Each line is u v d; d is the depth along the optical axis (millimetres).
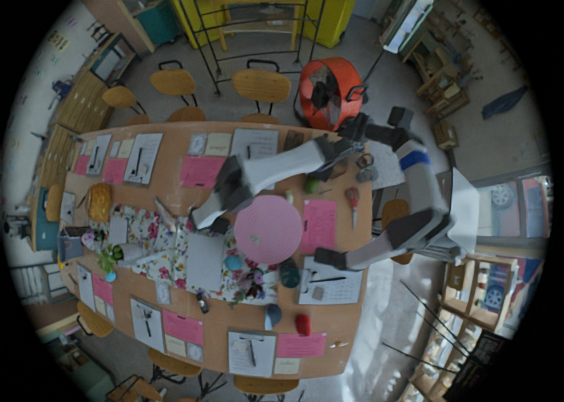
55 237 774
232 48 1738
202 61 1682
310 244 563
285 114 1517
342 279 524
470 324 567
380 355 1044
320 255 541
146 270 518
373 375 978
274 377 442
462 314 708
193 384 925
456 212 483
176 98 1551
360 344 1090
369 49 1859
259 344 475
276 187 601
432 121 1621
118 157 612
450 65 975
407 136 256
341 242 567
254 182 235
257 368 447
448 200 527
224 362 452
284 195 596
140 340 435
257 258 486
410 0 390
